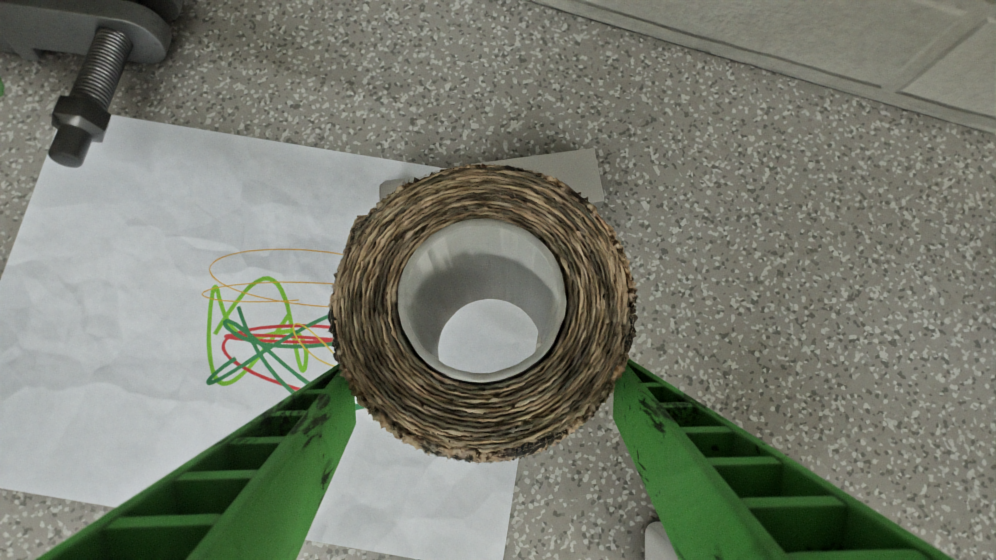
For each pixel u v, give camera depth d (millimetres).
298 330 310
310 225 323
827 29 312
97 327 309
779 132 339
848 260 323
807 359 310
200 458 99
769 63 350
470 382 135
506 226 144
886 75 330
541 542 289
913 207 330
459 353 309
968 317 316
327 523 289
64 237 320
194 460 99
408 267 140
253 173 329
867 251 324
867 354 311
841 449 300
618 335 136
